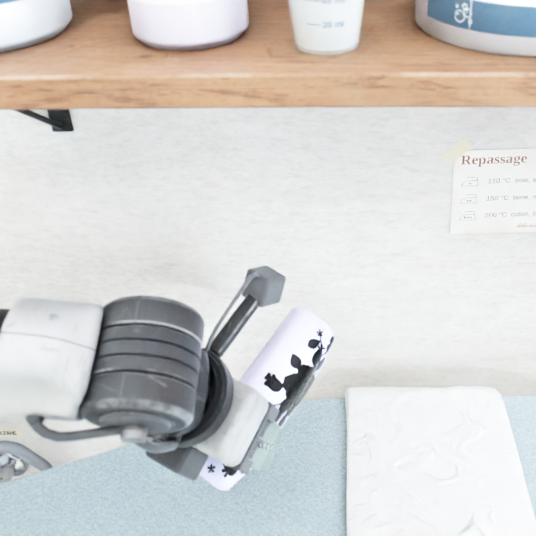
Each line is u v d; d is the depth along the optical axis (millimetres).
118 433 373
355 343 811
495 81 394
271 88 396
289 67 400
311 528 635
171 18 412
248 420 443
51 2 443
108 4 533
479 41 421
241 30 444
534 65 403
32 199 697
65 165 675
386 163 675
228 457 432
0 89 395
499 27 409
